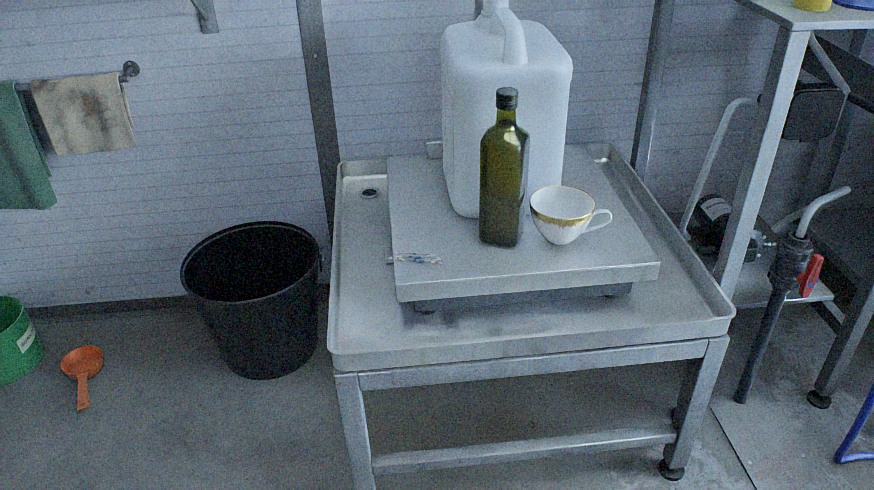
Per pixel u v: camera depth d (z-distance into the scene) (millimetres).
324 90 1304
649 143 1351
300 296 1283
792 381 1328
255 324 1254
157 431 1268
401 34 1257
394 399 1325
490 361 926
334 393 1343
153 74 1251
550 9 1257
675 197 1547
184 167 1373
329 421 1282
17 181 1276
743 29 1318
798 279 1049
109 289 1536
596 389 1331
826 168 1445
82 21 1178
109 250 1473
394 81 1311
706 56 1345
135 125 1307
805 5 845
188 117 1310
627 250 974
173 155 1354
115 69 1237
